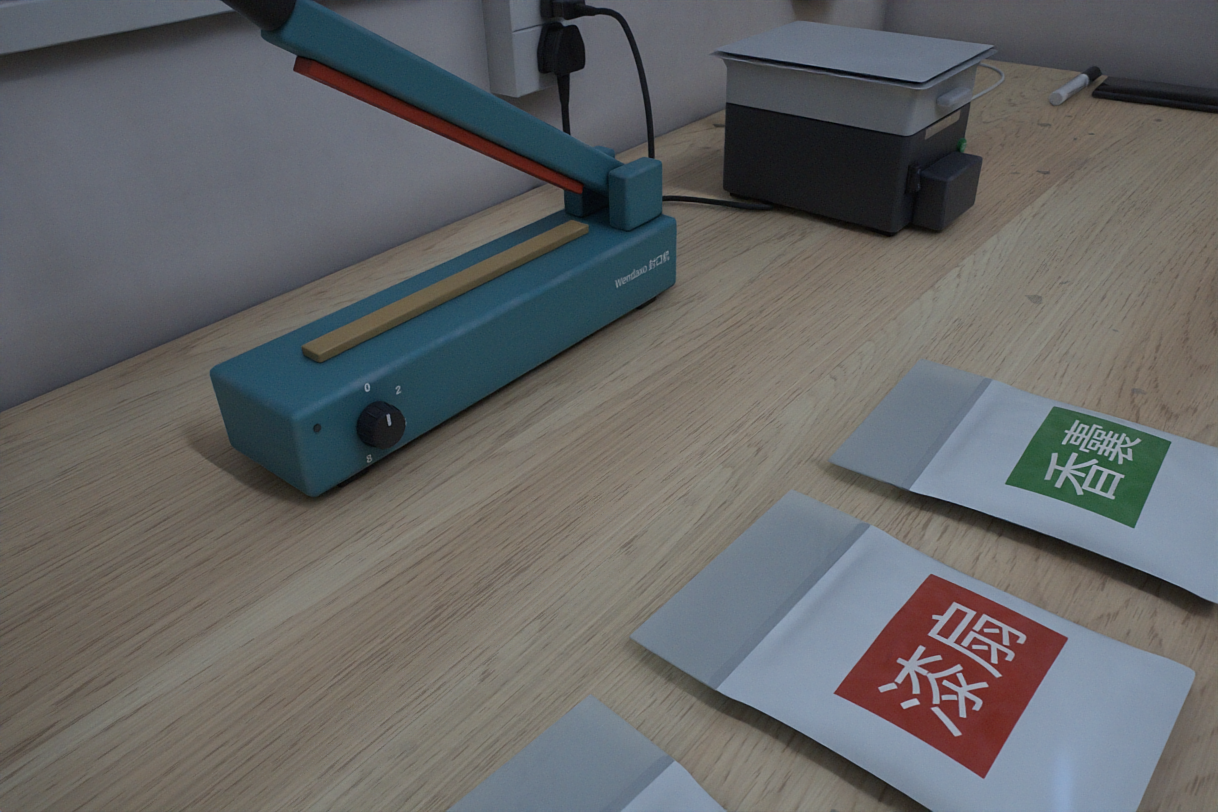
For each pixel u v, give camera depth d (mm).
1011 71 1204
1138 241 761
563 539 476
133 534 488
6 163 551
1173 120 1020
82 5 540
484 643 420
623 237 642
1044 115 1046
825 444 539
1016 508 465
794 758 366
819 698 370
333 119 709
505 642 420
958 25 1285
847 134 756
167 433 564
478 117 534
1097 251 747
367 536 482
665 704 389
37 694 402
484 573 457
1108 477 474
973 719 356
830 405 572
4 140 546
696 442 544
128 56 583
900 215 764
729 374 605
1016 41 1247
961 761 343
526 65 796
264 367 507
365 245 770
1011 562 455
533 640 420
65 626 434
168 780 365
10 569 468
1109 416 526
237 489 517
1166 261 729
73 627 434
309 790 360
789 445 539
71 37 541
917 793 339
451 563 464
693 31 1012
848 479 512
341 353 518
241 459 540
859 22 1290
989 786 335
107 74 577
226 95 639
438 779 362
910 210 777
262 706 394
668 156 962
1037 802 331
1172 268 718
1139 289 690
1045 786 336
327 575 459
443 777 363
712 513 490
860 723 359
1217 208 814
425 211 808
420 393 530
